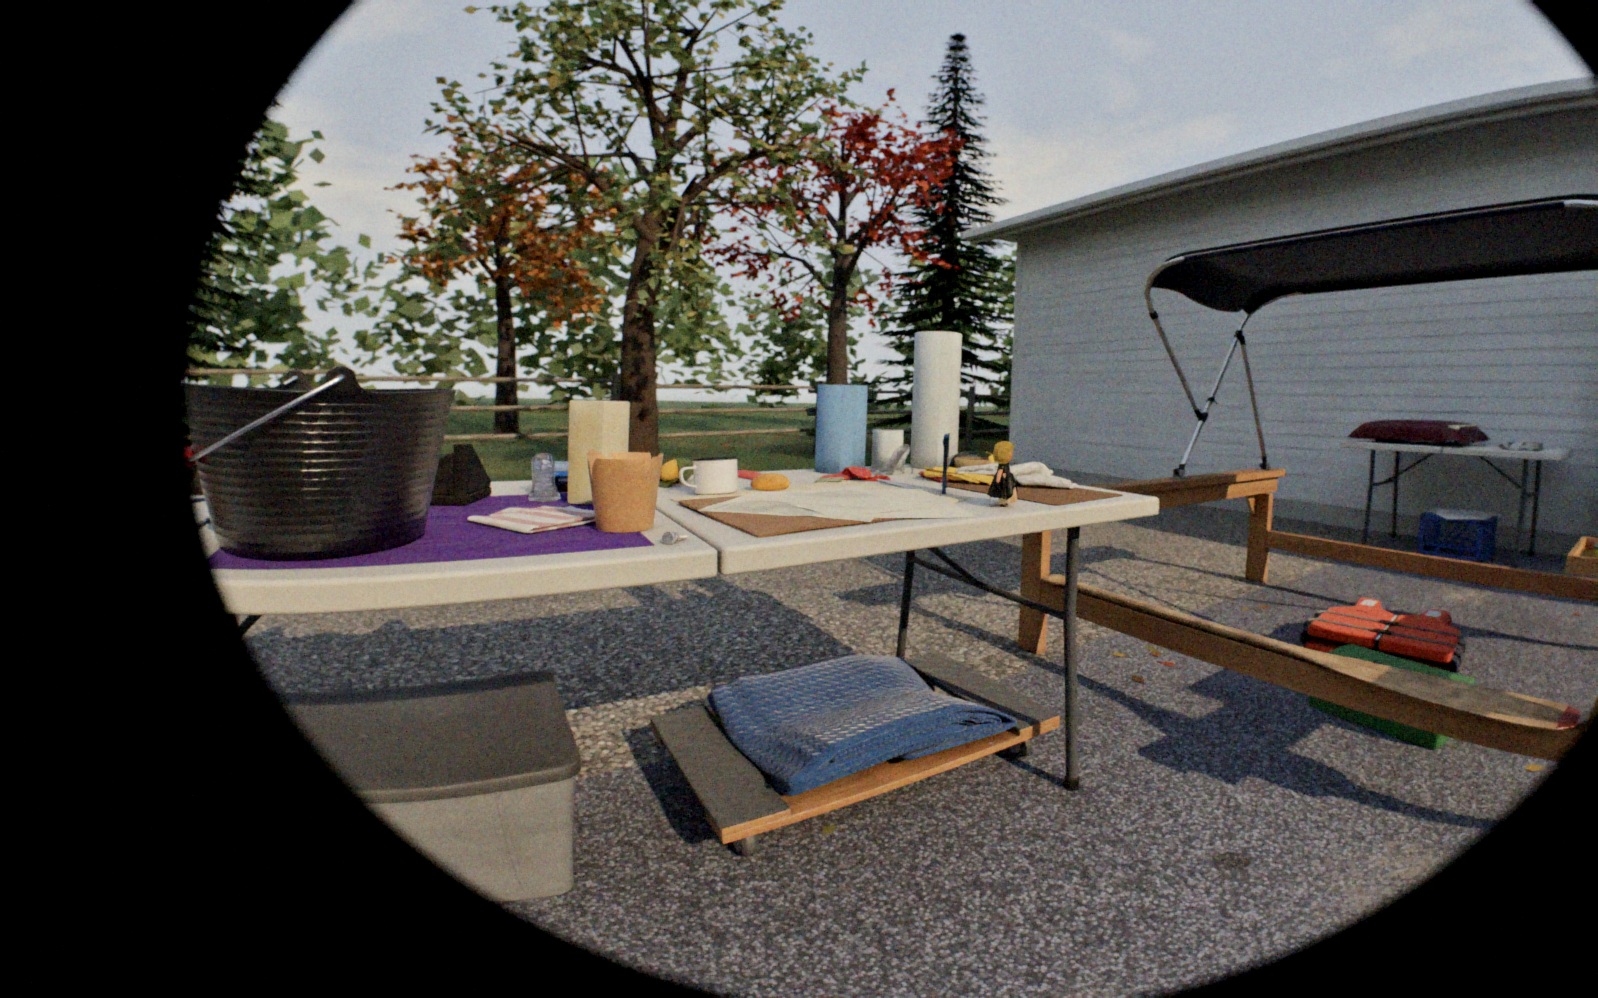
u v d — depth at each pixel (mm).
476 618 2099
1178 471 2531
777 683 1406
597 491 853
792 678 1436
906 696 1370
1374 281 2432
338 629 1837
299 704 866
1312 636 2115
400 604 598
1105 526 4209
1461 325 3729
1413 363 3956
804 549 869
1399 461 4009
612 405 1076
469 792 764
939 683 1558
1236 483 2763
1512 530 3459
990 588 1500
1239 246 2073
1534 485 3381
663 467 1310
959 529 1026
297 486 586
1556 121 3208
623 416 1110
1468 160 3656
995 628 2276
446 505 983
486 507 988
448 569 638
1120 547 3605
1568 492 3231
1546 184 3305
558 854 848
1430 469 3853
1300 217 4565
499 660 1775
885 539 945
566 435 6857
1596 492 3111
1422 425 3366
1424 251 1890
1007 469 1176
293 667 1490
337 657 1628
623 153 6860
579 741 1374
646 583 750
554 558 714
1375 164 4125
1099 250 6084
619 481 851
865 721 1206
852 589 2700
